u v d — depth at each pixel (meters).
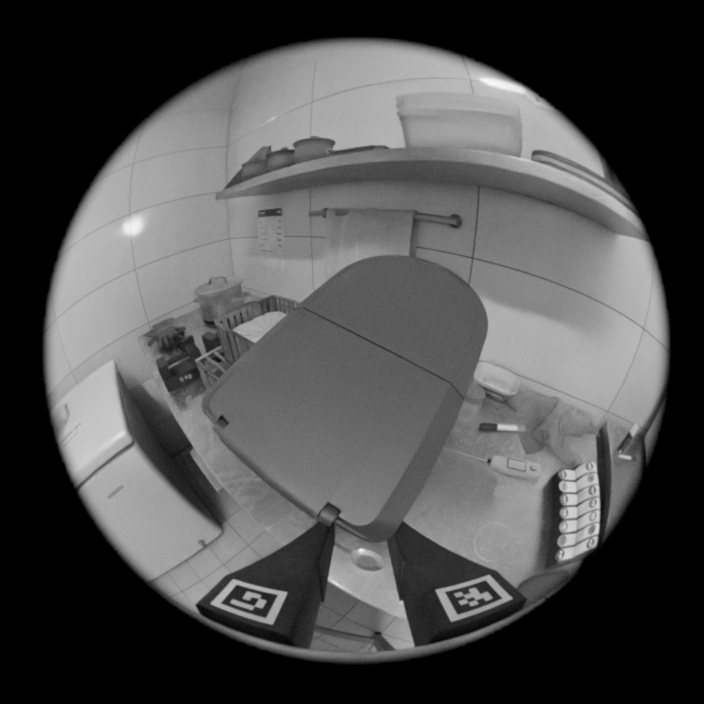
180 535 0.641
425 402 0.124
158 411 1.128
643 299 0.272
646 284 0.244
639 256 0.235
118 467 0.417
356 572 0.265
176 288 1.062
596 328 0.428
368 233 0.660
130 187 0.574
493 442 0.476
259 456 0.103
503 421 0.526
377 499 0.094
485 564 0.246
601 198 0.164
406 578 0.057
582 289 0.424
